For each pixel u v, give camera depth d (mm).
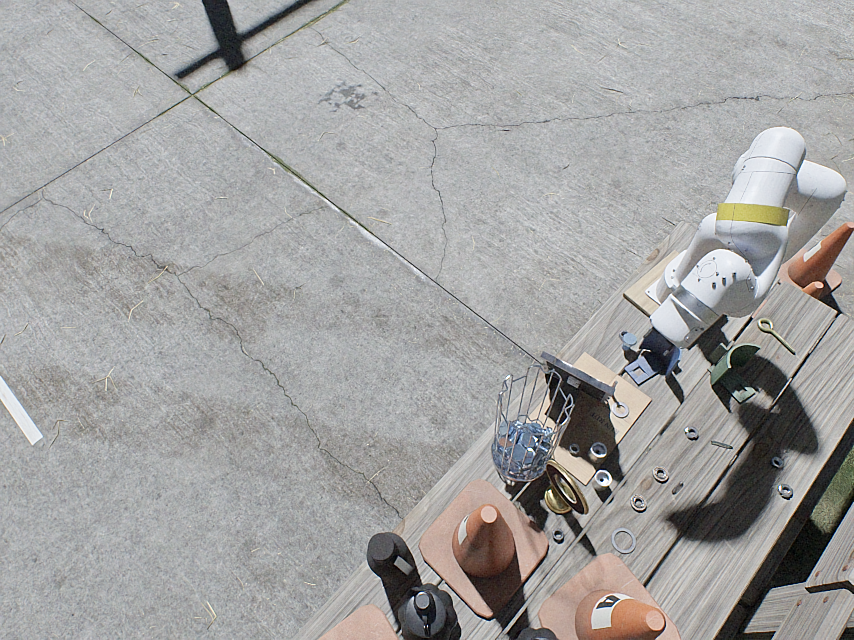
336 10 3112
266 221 2383
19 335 2159
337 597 1093
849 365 1280
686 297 878
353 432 1904
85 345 2123
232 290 2216
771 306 1365
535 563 1096
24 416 1990
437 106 2687
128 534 1773
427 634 888
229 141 2635
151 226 2399
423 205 2386
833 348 1303
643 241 2239
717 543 1109
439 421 1909
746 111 2572
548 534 1132
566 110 2631
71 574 1723
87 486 1856
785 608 1037
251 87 2821
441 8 3075
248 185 2491
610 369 1303
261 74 2868
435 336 2072
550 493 1159
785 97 2605
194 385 2019
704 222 1158
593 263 2198
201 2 3212
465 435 1881
